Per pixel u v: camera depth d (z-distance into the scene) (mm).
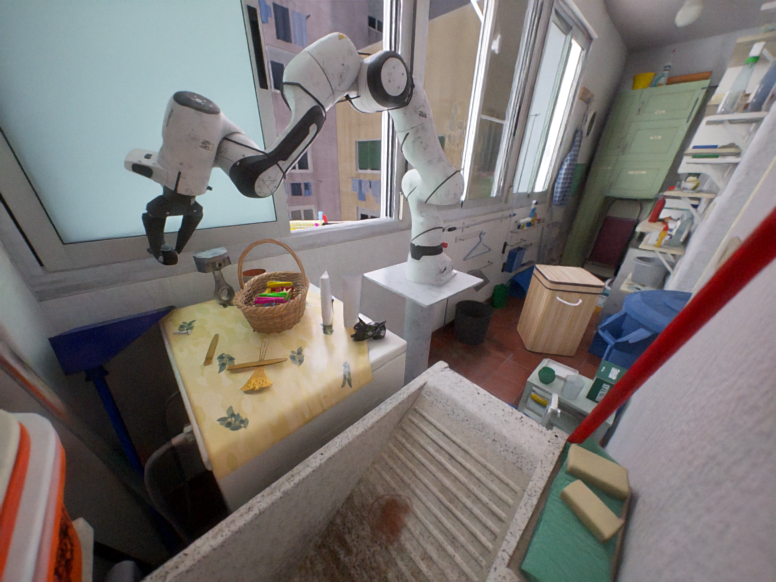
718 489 252
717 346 418
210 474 1162
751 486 215
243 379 565
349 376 580
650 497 388
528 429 554
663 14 2345
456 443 566
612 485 439
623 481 442
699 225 1505
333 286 1288
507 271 2726
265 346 667
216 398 518
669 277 1736
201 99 496
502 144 2108
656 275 1782
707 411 347
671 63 2742
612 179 3205
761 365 281
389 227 1425
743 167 1181
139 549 825
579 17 2022
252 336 704
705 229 1309
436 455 566
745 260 219
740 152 1310
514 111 1927
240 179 549
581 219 3542
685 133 2718
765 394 253
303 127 575
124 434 697
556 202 2930
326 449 503
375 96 627
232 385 549
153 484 530
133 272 776
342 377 574
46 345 621
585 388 1057
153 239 610
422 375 687
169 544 758
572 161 2800
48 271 672
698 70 2818
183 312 805
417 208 918
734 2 2170
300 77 567
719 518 233
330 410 579
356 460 562
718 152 1349
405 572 477
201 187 571
